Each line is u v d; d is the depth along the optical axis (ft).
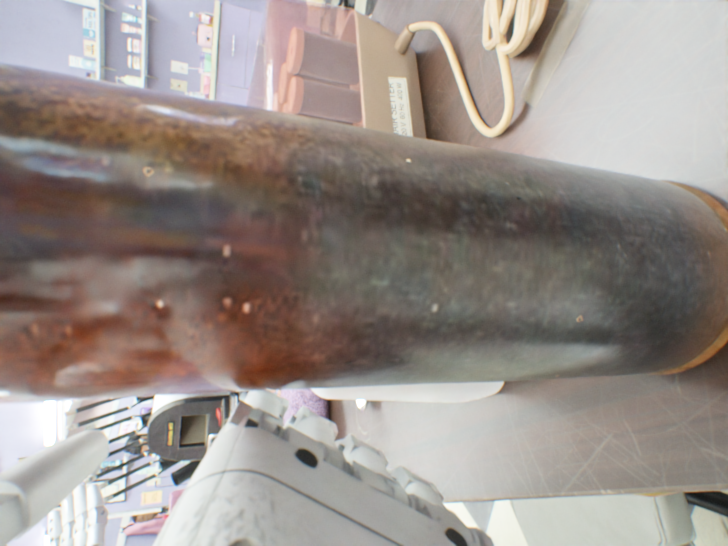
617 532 2.126
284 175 0.305
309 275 0.302
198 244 0.276
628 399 0.598
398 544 0.285
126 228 0.262
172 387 0.324
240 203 0.287
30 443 13.946
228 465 0.282
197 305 0.282
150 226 0.267
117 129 0.277
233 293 0.287
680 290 0.433
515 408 0.798
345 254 0.310
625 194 0.442
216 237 0.280
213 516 0.234
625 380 0.604
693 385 0.524
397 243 0.324
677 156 0.557
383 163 0.345
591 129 0.681
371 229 0.318
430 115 1.163
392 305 0.328
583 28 0.709
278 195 0.298
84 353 0.275
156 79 12.225
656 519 1.979
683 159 0.550
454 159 0.384
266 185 0.297
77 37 11.423
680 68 0.562
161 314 0.277
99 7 10.915
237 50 11.155
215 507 0.241
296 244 0.297
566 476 0.686
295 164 0.312
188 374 0.311
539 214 0.380
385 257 0.320
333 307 0.313
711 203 0.500
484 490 0.867
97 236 0.257
